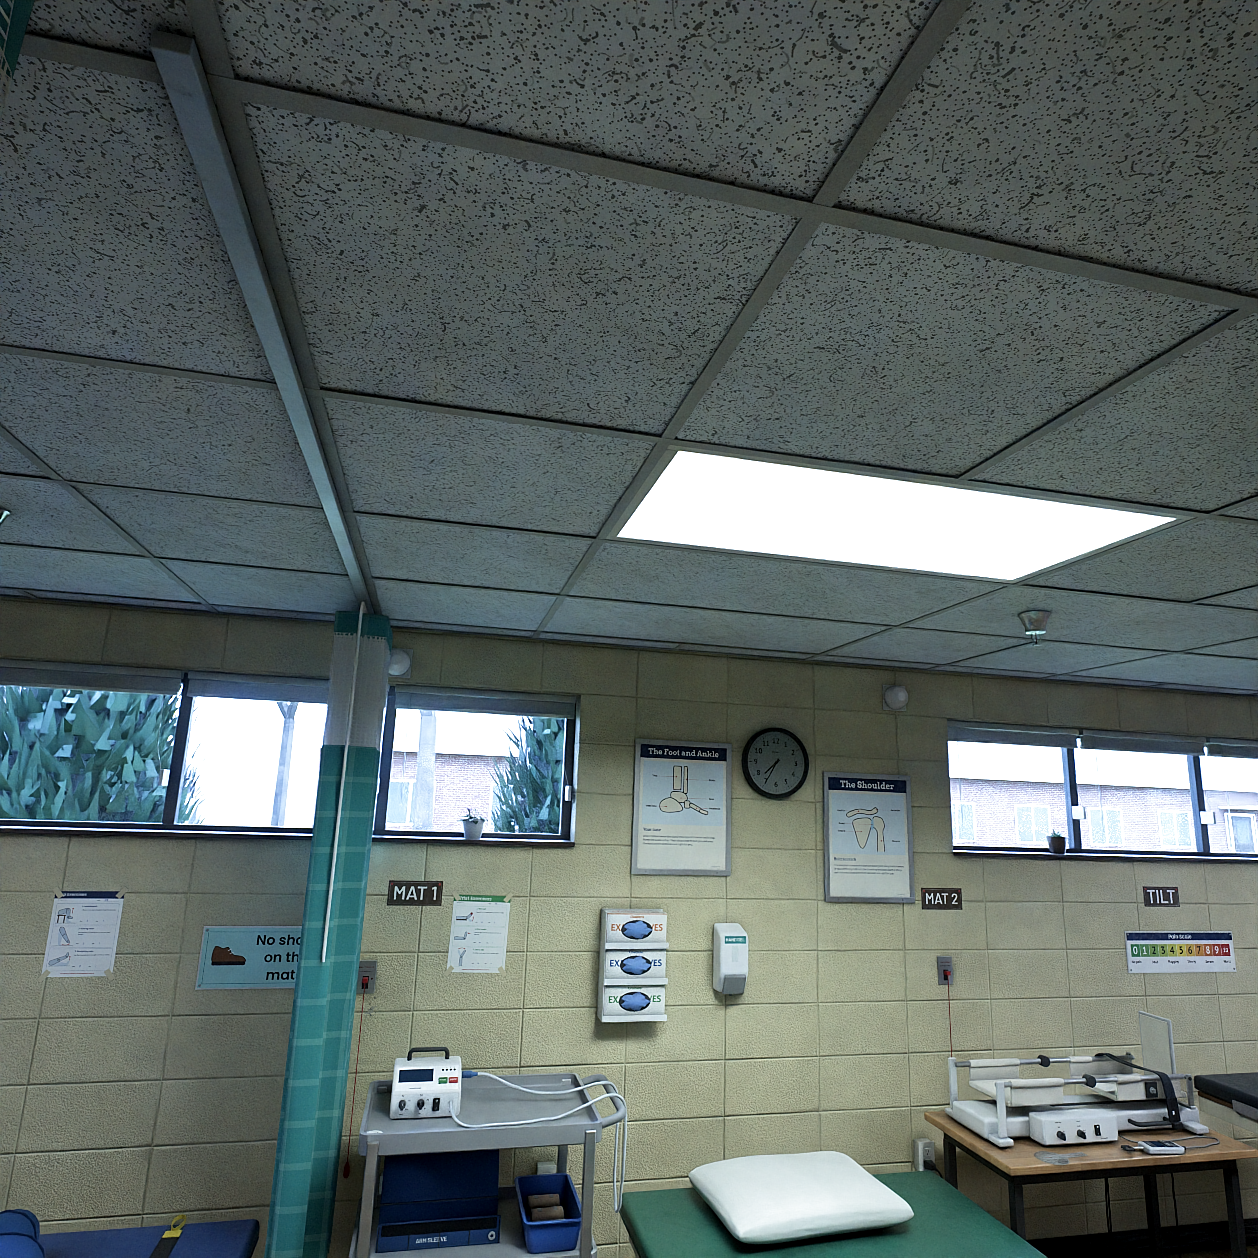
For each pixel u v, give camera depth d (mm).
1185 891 3853
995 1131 2919
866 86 746
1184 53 703
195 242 991
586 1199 2350
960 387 1266
